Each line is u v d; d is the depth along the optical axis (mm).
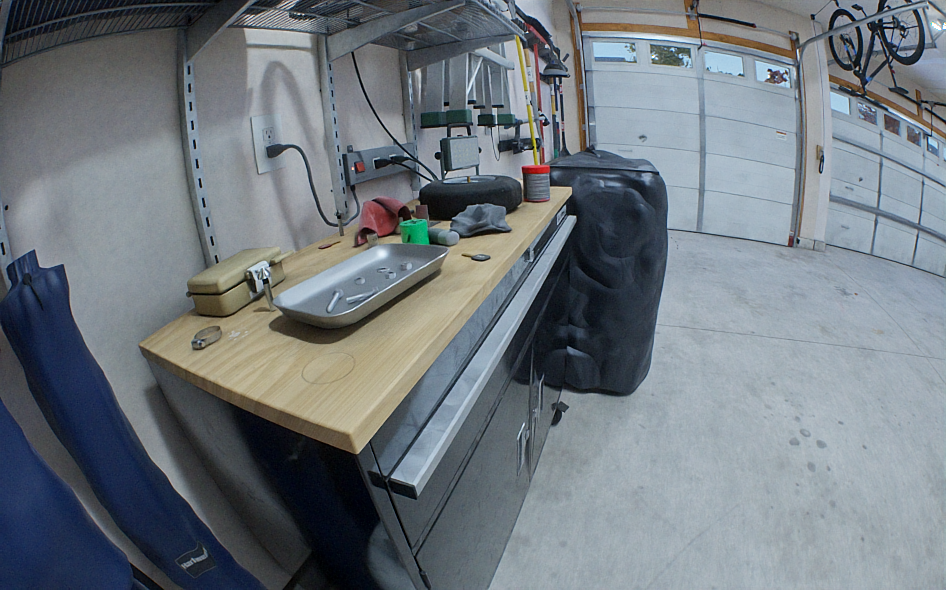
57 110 239
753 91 2999
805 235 3516
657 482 1232
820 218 3316
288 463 362
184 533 390
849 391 1360
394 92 1112
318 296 491
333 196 949
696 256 3353
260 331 442
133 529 312
